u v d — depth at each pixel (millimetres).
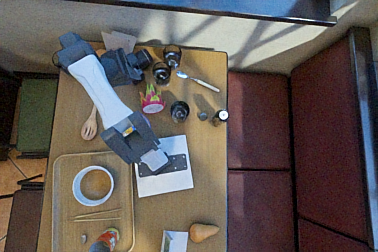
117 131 438
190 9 751
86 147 855
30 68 1378
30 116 1086
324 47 1033
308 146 1063
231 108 1251
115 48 903
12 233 999
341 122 894
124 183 846
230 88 1265
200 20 855
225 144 921
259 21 852
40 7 804
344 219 851
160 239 834
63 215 804
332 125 939
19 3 785
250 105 1264
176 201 862
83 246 796
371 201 740
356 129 827
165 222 845
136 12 817
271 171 1224
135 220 834
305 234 1059
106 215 821
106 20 870
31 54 1184
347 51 884
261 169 1306
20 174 1461
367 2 736
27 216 1013
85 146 855
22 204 1019
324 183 957
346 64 884
